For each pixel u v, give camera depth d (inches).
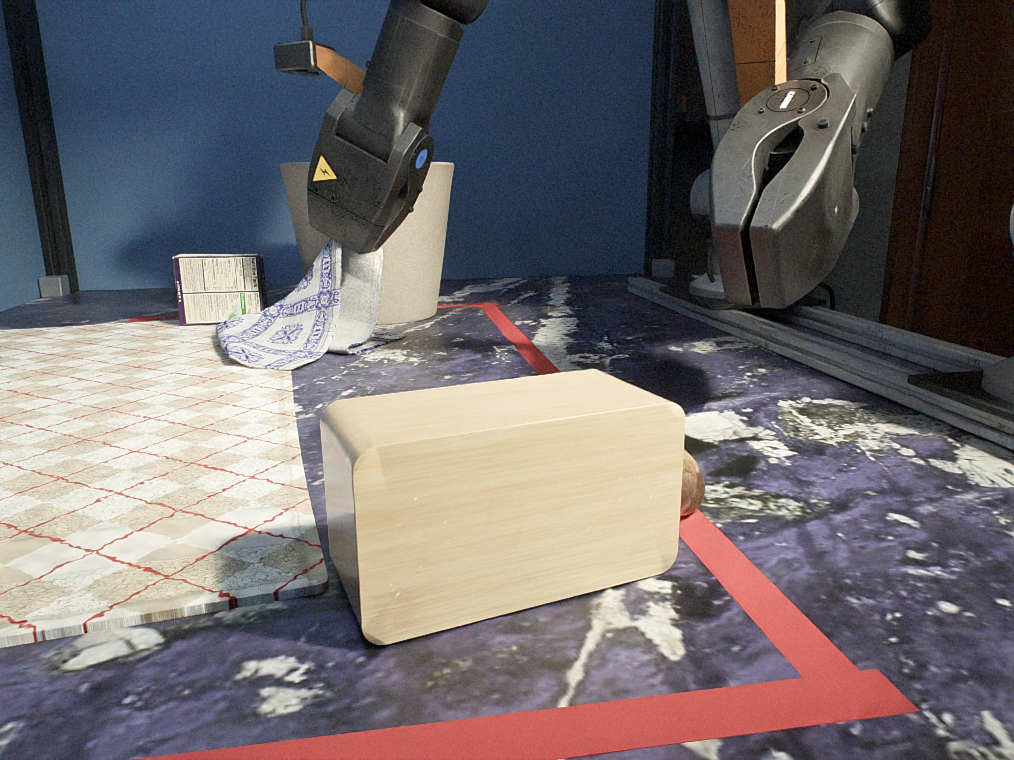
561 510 10.21
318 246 30.09
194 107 40.35
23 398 20.23
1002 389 16.57
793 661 9.24
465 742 7.94
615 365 24.09
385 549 9.24
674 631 9.89
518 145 44.04
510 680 8.94
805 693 8.66
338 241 26.39
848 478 14.89
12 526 12.69
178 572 11.16
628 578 10.99
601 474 10.34
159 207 41.27
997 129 49.17
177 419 18.37
